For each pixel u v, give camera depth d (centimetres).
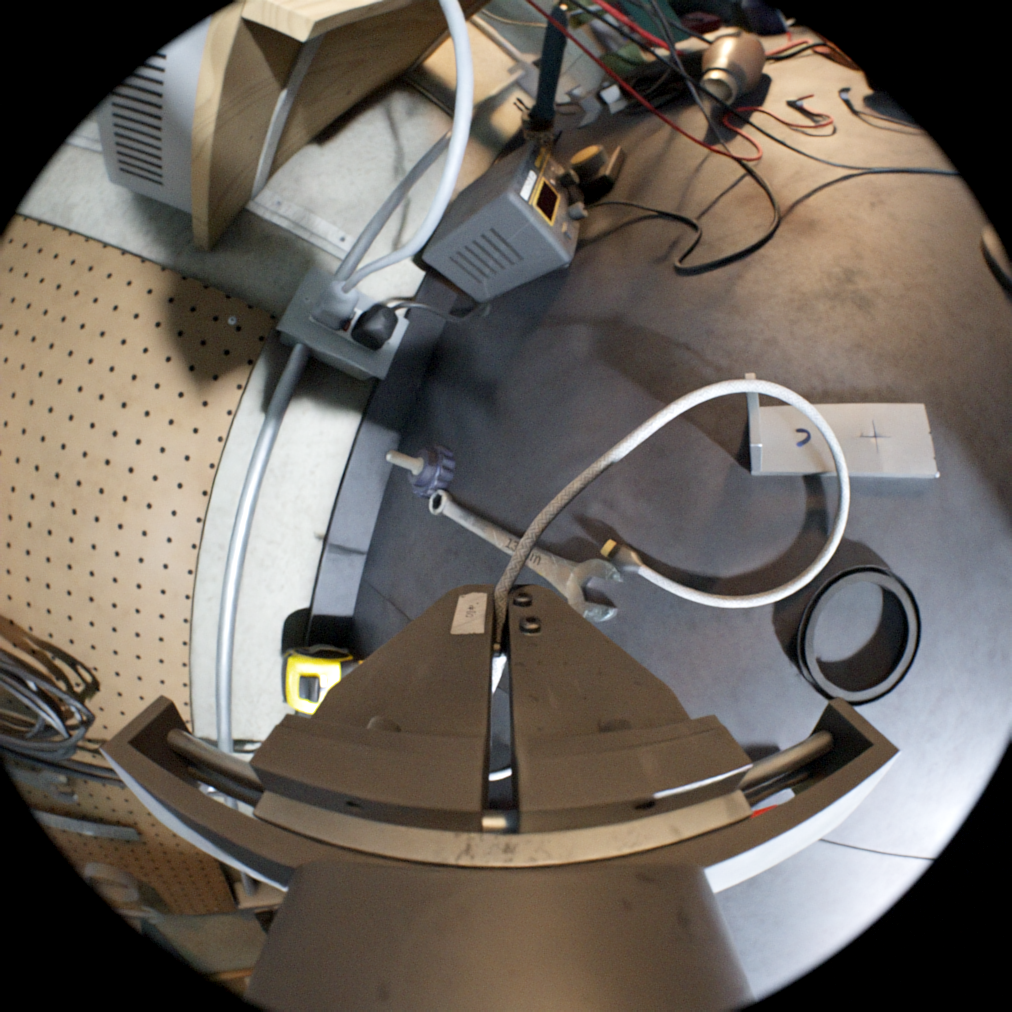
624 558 14.6
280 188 20.9
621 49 19.6
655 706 5.2
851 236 8.1
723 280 14.3
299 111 12.7
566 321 22.8
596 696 5.7
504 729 17.2
